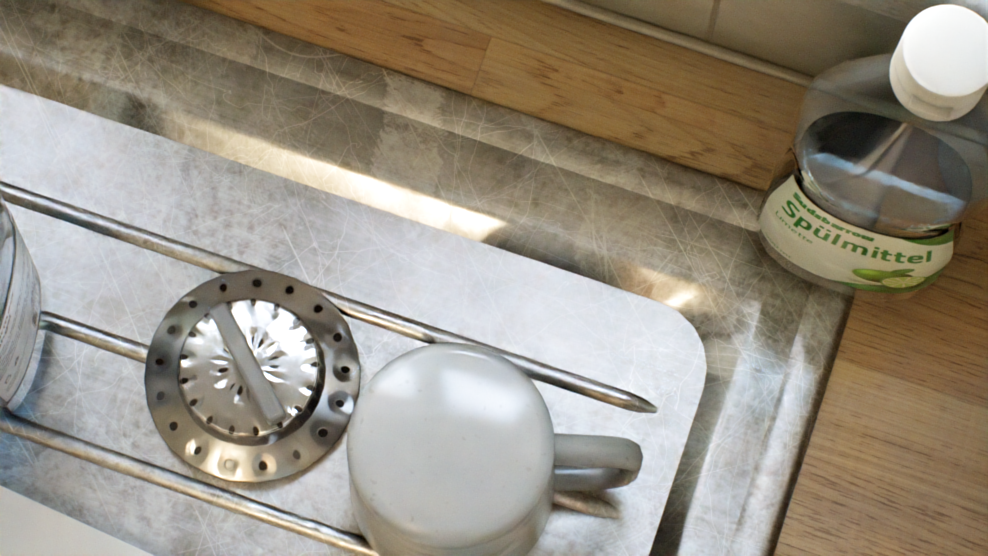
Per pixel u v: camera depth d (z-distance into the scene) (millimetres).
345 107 1069
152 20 1077
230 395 1023
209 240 1062
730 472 1033
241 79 1072
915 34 827
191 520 1033
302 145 1065
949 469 1036
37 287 1021
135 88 1071
